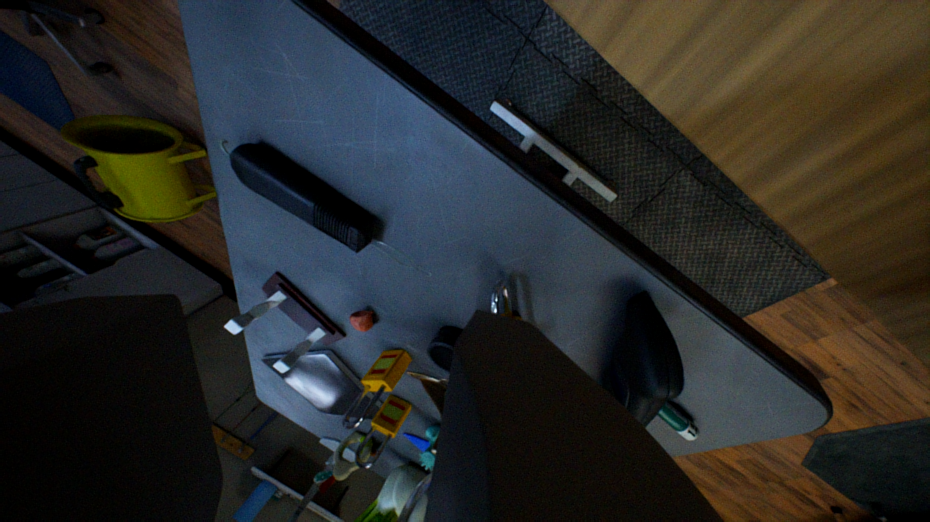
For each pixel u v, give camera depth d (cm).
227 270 236.6
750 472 159.6
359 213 23.6
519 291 23.2
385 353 35.8
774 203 16.0
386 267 27.1
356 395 46.8
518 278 22.4
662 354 16.5
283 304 36.9
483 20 83.6
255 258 34.5
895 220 14.7
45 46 155.4
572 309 22.4
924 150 13.0
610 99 84.1
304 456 206.8
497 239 21.0
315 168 23.0
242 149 22.0
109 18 130.1
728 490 176.1
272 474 193.7
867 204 14.7
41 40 153.8
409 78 17.0
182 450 5.8
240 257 35.6
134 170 136.0
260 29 17.9
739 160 15.4
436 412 42.4
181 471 5.8
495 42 85.6
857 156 13.8
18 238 197.0
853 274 16.7
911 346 17.8
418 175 20.1
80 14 134.5
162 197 149.6
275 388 65.2
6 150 215.5
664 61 14.2
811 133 13.9
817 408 20.0
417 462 60.6
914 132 12.8
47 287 189.9
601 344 23.4
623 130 87.4
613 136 89.2
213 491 7.2
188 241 230.5
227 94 21.7
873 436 118.9
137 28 128.0
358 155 20.9
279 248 31.5
